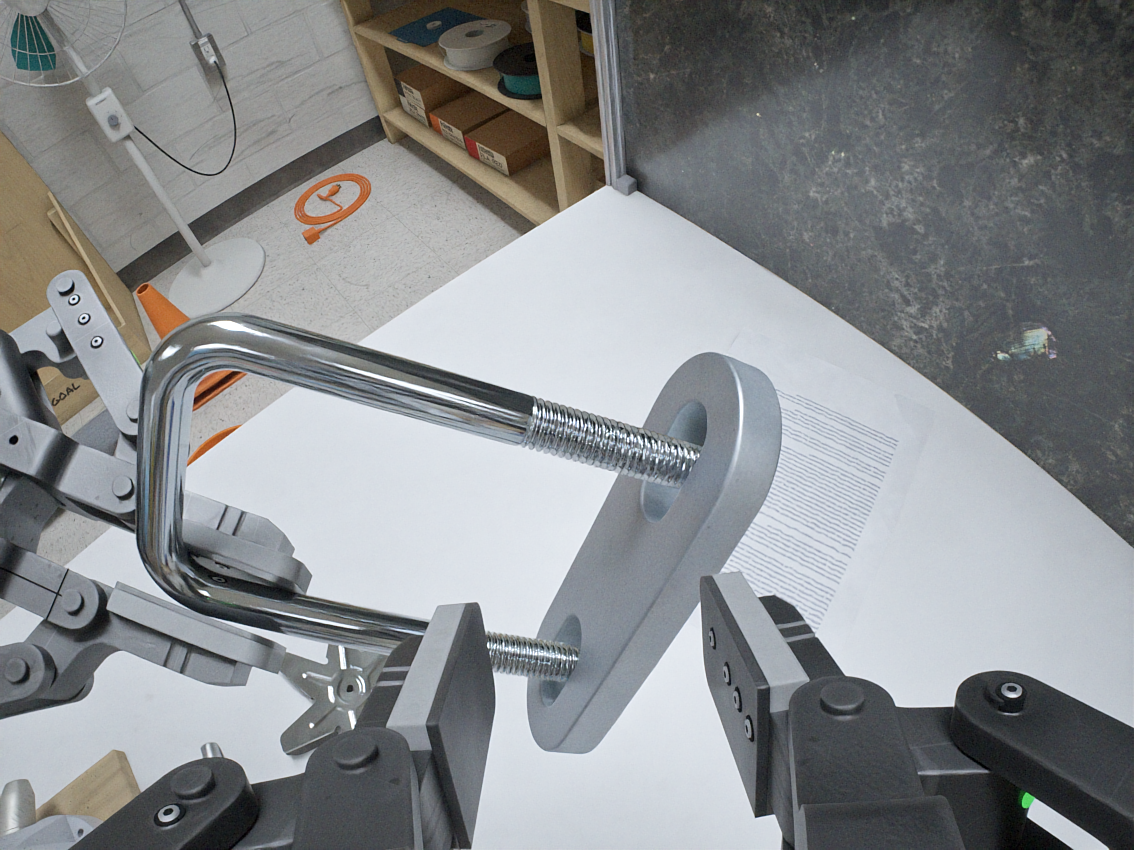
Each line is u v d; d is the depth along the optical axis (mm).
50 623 111
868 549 493
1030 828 58
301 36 1825
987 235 428
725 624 88
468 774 82
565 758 435
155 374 95
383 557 536
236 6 1618
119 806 413
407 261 1870
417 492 567
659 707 448
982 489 508
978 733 55
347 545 545
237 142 1933
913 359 577
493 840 406
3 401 123
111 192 1733
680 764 424
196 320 96
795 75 478
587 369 622
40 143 1484
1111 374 396
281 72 1868
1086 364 413
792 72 478
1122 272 346
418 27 1746
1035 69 315
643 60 605
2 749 457
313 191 2146
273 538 133
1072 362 424
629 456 119
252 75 1809
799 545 503
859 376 585
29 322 138
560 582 509
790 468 540
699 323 640
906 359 585
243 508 577
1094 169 323
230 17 1629
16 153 1434
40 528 132
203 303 1857
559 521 538
